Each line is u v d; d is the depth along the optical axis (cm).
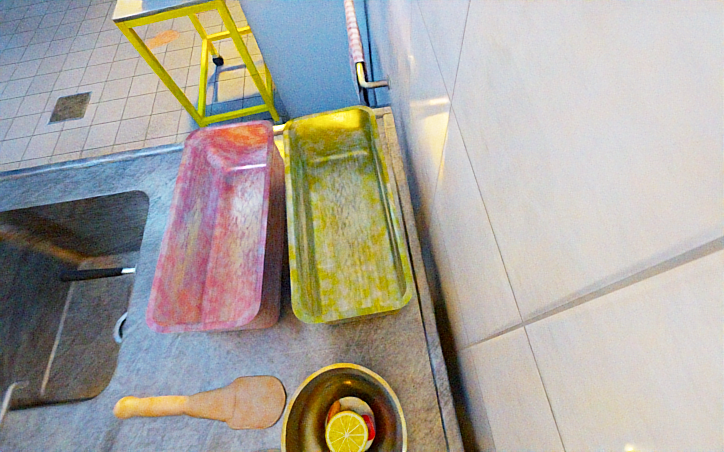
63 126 214.2
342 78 171.4
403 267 45.1
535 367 21.3
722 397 9.0
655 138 9.8
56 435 51.6
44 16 278.9
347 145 67.2
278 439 48.0
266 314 49.9
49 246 88.0
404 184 63.4
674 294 10.0
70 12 277.0
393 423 45.4
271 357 53.2
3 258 79.2
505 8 17.8
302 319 43.5
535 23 15.2
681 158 9.1
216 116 173.6
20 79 242.6
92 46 251.0
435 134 40.6
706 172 8.5
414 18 42.3
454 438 44.7
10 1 297.4
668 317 10.4
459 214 34.8
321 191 66.0
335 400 49.1
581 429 16.7
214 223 64.9
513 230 21.4
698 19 8.1
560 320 17.1
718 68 7.8
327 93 179.2
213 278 60.3
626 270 11.9
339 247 60.2
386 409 46.7
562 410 18.5
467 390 45.8
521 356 23.4
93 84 230.1
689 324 9.7
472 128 26.3
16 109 227.5
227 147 65.4
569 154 14.1
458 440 44.6
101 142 203.6
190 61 229.2
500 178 22.2
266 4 134.3
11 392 45.4
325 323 52.6
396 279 56.3
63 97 226.7
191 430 49.8
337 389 49.0
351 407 48.6
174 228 53.1
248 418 49.1
